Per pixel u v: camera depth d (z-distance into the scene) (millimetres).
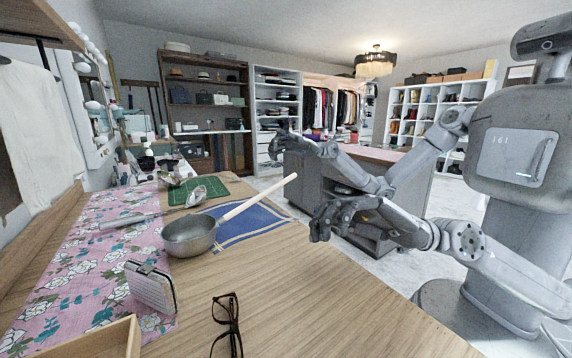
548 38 612
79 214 664
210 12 2517
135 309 348
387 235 420
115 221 568
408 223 364
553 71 657
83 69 975
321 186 2150
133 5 2371
